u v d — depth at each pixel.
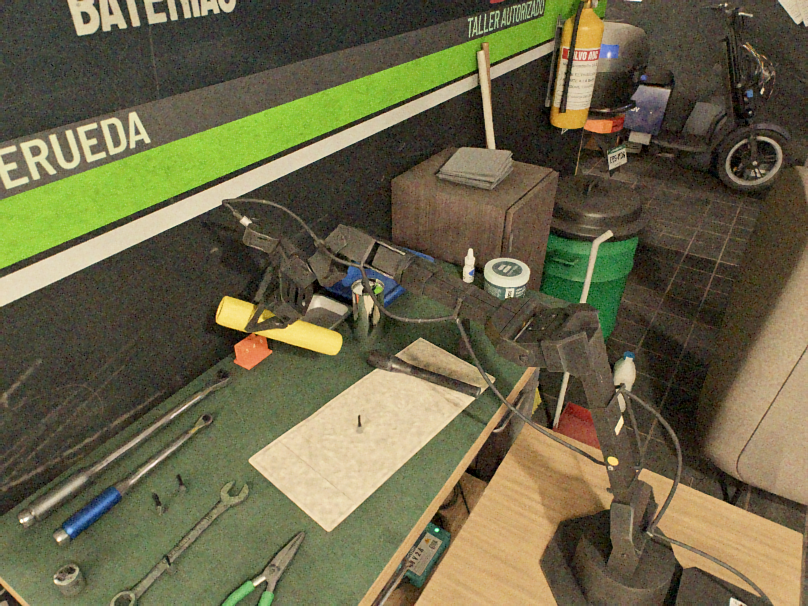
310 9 0.992
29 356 0.765
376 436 0.916
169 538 0.771
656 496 0.967
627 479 0.729
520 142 2.028
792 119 3.914
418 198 1.359
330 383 1.023
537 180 1.380
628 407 0.718
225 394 0.998
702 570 0.802
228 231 0.995
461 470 0.895
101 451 0.892
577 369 0.672
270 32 0.935
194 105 0.856
